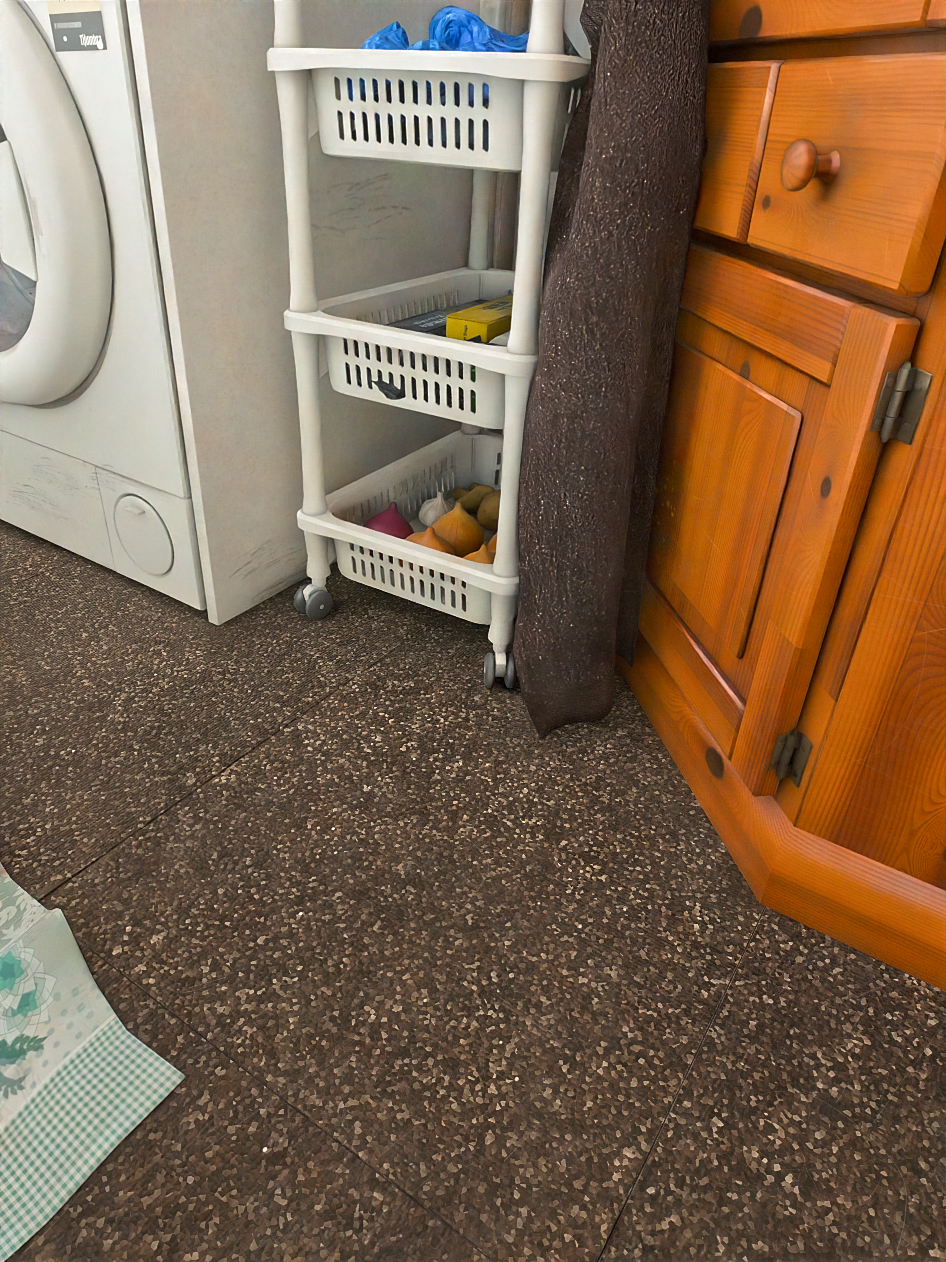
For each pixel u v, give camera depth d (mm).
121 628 1063
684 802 841
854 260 539
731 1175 546
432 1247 505
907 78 482
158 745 879
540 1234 513
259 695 958
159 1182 528
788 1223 524
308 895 724
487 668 966
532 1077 597
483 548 998
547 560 821
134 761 856
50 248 857
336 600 1144
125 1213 513
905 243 494
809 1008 652
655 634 888
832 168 548
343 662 1021
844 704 628
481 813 816
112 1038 603
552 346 736
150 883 727
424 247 1169
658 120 658
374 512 1145
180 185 829
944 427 515
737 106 661
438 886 738
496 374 835
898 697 603
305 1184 531
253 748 882
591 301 701
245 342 962
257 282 948
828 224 562
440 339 830
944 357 503
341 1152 548
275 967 663
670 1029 632
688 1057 614
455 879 746
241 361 966
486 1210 523
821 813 678
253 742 889
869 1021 644
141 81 772
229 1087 581
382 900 723
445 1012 637
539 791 845
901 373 523
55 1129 549
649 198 676
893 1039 632
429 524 1197
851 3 523
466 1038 620
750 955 691
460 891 735
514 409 822
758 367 673
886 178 505
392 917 708
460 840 785
